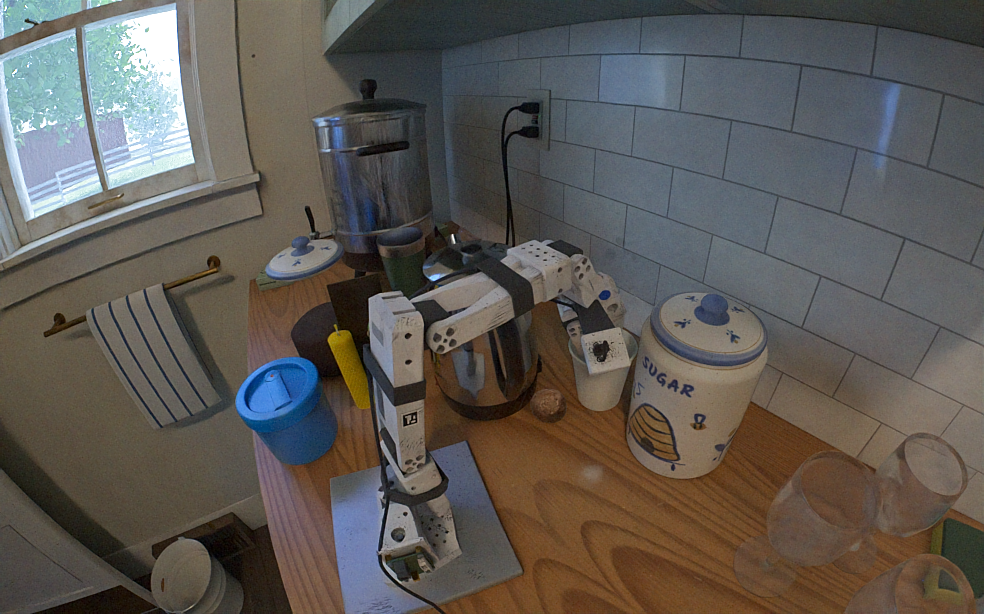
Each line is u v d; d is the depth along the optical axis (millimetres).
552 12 442
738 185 433
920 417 325
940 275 287
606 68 519
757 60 364
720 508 355
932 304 298
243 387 318
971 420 277
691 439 352
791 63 339
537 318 676
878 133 299
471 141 872
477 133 841
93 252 373
